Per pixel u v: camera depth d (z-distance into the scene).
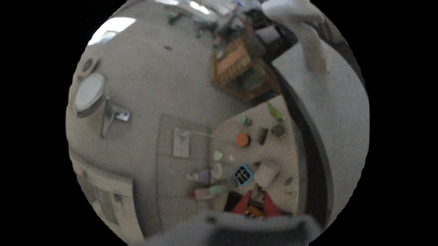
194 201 0.477
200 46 1.000
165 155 0.478
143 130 0.446
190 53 0.851
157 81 0.568
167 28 0.749
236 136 0.544
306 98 0.393
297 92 0.433
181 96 0.659
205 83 0.849
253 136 0.472
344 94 0.223
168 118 0.550
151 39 0.594
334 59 0.244
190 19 1.133
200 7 1.984
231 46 0.940
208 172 0.519
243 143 0.460
